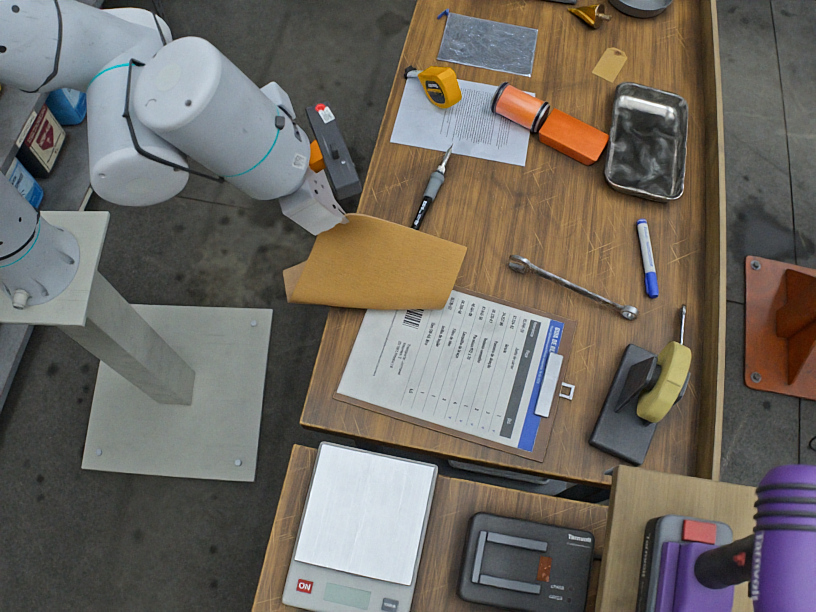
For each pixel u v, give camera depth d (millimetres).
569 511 912
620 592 595
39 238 1009
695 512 624
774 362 1930
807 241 2115
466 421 958
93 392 1881
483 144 1153
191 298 2004
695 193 1123
